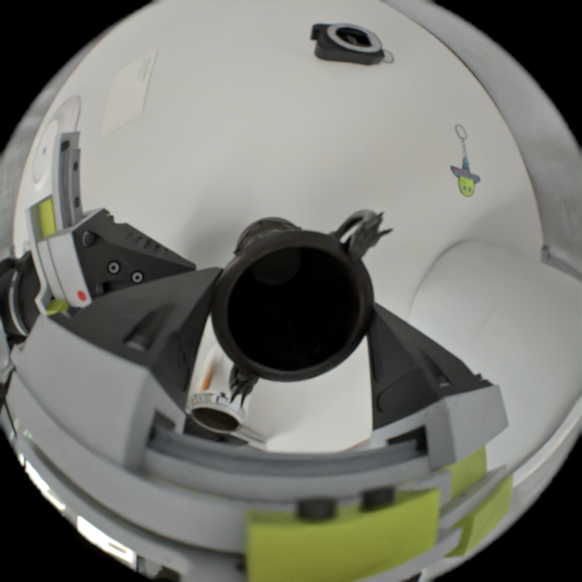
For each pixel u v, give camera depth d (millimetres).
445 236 232
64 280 60
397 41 96
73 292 66
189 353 58
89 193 181
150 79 119
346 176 204
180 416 51
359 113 170
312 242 71
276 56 130
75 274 62
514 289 110
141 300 51
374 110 166
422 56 104
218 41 105
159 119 157
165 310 52
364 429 422
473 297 155
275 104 165
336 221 226
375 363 81
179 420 50
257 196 211
